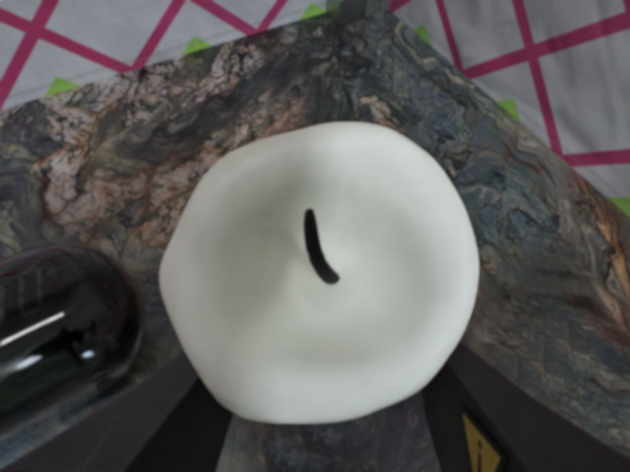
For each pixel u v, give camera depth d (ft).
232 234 0.250
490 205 1.253
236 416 0.946
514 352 1.029
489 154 1.355
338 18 1.677
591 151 1.261
